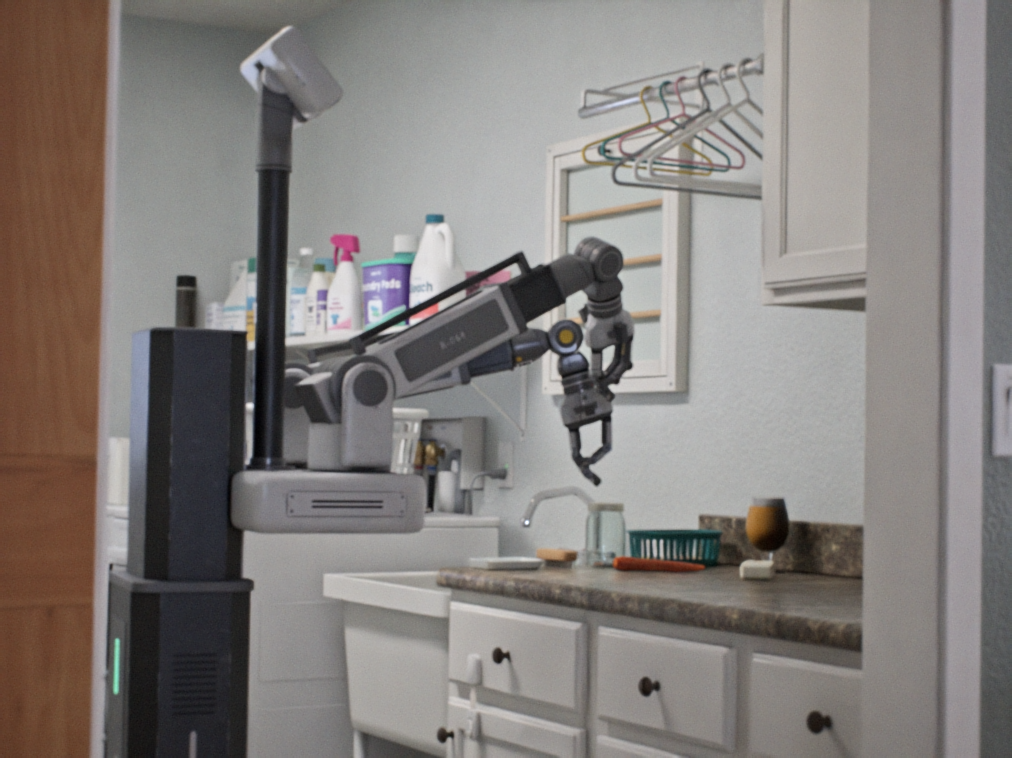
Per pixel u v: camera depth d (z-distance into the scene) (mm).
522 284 2931
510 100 4521
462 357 2876
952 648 2163
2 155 1554
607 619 3004
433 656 3592
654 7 4003
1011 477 2239
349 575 3985
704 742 2743
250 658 3950
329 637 4047
